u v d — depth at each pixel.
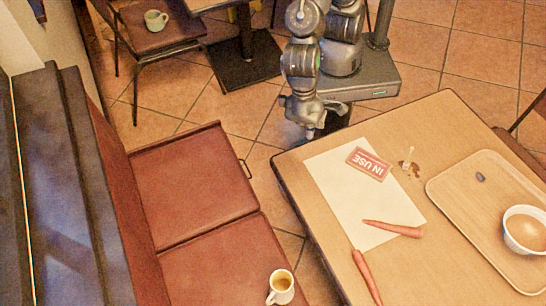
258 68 2.643
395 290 1.121
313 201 1.283
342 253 1.183
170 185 1.646
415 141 1.418
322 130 1.754
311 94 0.985
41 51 1.347
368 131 1.446
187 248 1.495
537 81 2.585
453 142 1.414
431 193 1.291
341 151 1.394
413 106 1.513
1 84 1.195
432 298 1.108
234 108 2.475
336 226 1.233
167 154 1.738
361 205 1.272
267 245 1.496
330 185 1.315
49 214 1.007
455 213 1.251
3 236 0.917
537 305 1.098
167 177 1.666
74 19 2.638
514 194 1.289
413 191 1.302
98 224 1.019
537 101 1.650
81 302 0.883
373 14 3.002
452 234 1.216
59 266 0.930
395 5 3.062
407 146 1.406
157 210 1.583
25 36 1.219
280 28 2.917
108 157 1.296
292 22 0.900
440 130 1.446
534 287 1.120
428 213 1.256
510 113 2.433
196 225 1.548
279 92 2.553
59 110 1.204
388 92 1.501
